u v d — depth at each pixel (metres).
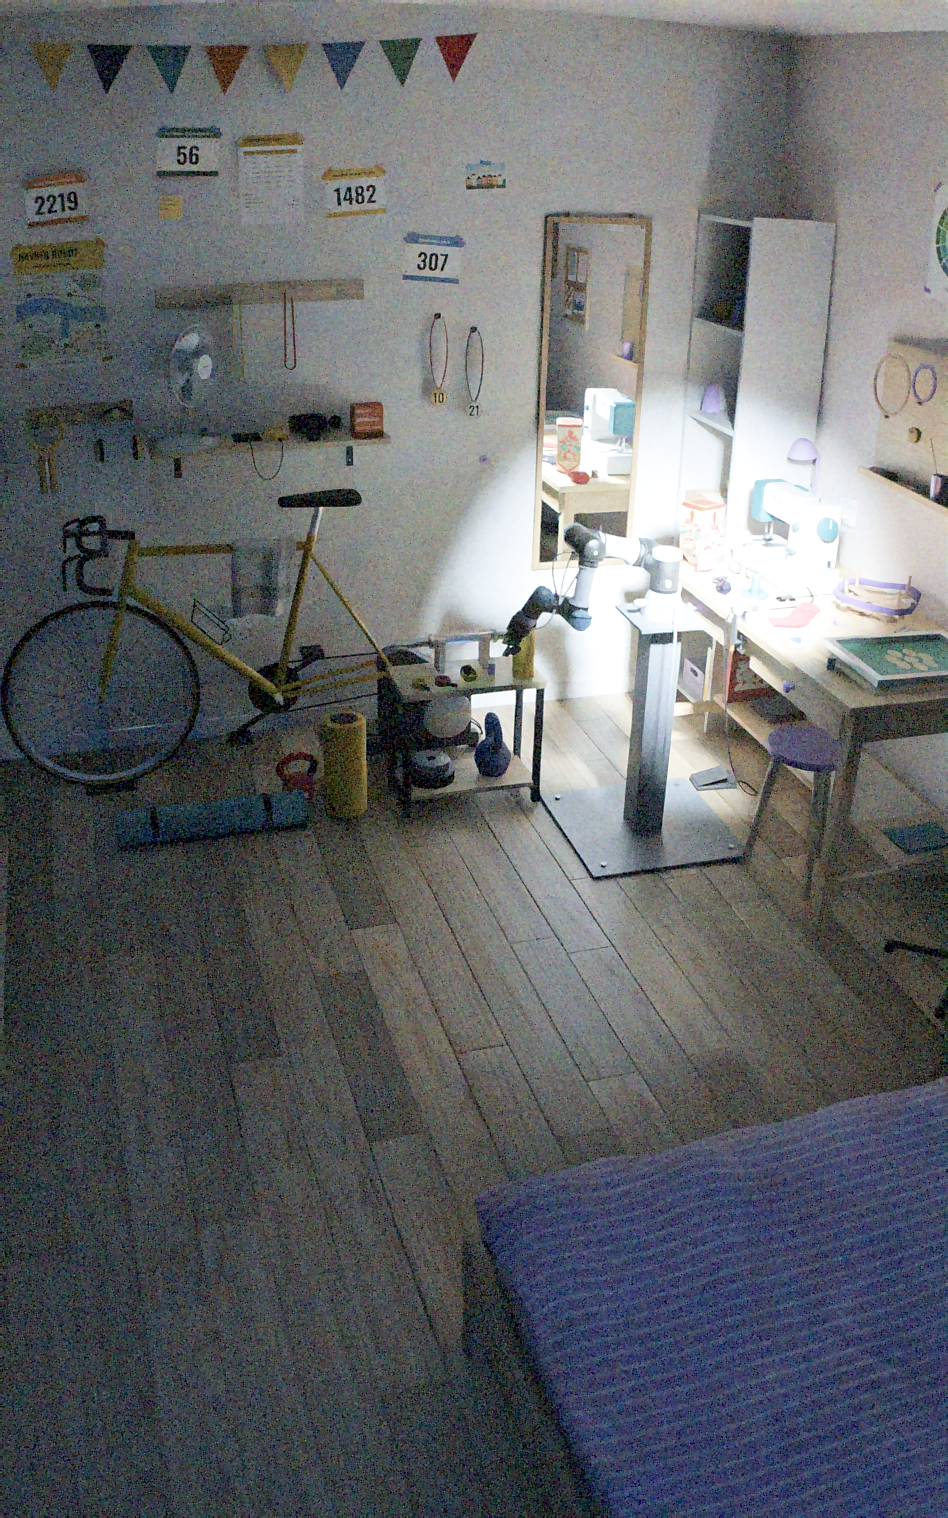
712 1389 1.745
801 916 3.737
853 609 3.912
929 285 3.644
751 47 4.079
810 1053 3.179
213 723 4.676
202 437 4.013
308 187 3.915
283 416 4.249
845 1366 1.776
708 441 4.726
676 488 4.808
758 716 4.530
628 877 3.912
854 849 4.088
